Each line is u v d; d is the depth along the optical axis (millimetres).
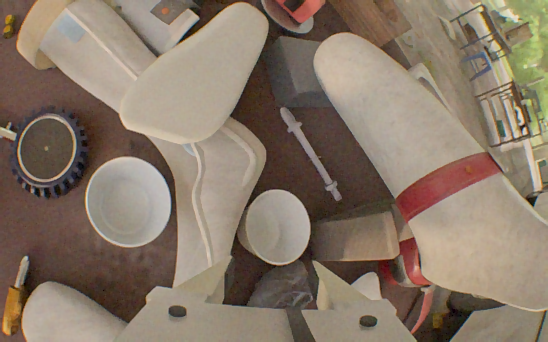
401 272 413
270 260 311
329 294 128
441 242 226
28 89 243
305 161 421
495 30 3256
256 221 357
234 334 77
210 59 270
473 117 3313
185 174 316
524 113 2917
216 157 279
